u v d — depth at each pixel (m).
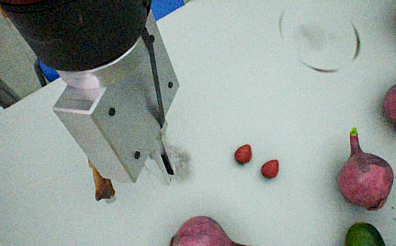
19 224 0.602
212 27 0.703
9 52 1.512
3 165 0.629
